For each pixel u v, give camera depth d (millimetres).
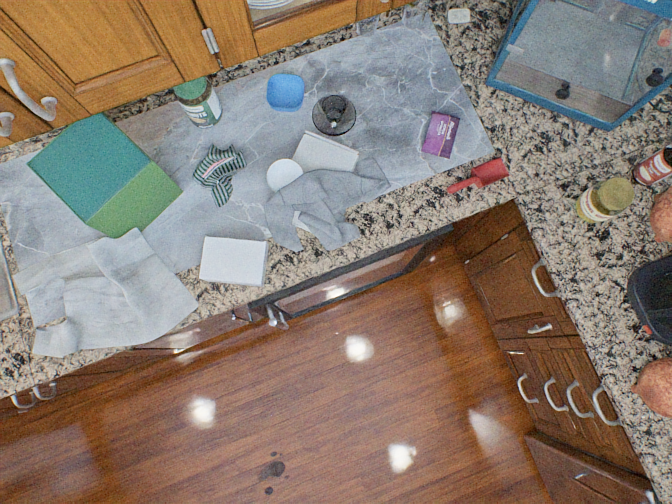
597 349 1222
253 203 1292
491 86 1341
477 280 1992
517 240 1481
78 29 628
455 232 1838
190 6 652
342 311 2146
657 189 1301
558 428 1728
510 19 1397
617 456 1381
